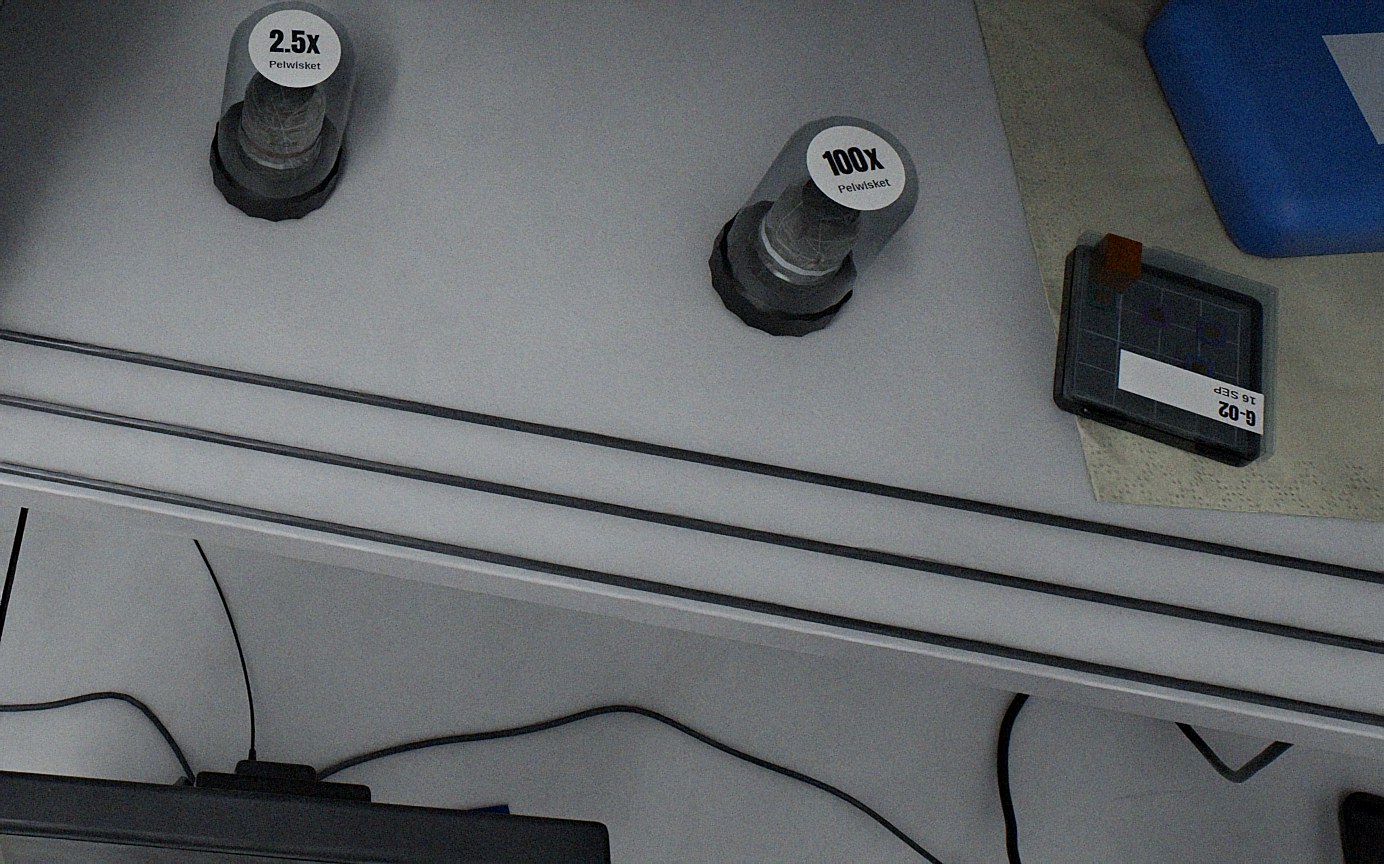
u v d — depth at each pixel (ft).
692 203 1.852
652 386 1.740
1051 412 1.729
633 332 1.771
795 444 1.709
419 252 1.818
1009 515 1.665
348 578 4.043
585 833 2.718
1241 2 1.863
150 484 1.682
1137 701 1.602
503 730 3.853
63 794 2.743
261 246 1.820
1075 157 1.882
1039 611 1.624
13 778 2.755
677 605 1.625
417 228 1.833
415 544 1.641
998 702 3.905
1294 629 1.604
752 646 3.967
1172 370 1.691
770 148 1.888
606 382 1.742
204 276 1.801
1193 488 1.686
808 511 1.673
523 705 3.894
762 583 1.636
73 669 3.928
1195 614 1.610
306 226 1.833
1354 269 1.813
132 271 1.804
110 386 1.736
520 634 3.977
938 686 3.923
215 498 1.675
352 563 1.687
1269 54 1.827
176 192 1.854
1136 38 1.966
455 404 1.729
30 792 2.744
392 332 1.769
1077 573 1.643
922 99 1.923
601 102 1.918
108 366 1.747
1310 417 1.725
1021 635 1.612
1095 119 1.908
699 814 3.775
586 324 1.776
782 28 1.973
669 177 1.868
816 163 1.616
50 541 4.084
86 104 1.912
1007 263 1.816
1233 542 1.660
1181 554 1.654
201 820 2.724
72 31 1.963
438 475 1.676
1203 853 3.741
